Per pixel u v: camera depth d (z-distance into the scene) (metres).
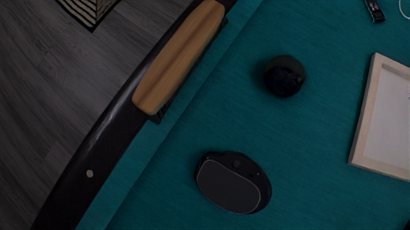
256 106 0.518
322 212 0.435
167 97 0.411
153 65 0.424
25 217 0.759
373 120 0.536
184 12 0.555
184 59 0.438
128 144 0.405
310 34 0.616
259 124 0.502
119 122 0.419
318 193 0.452
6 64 1.104
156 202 0.400
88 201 0.340
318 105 0.538
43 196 0.854
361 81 0.580
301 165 0.475
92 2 1.387
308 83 0.558
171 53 0.439
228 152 0.424
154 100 0.397
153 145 0.413
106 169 0.376
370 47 0.628
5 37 1.173
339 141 0.508
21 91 1.065
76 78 1.178
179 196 0.413
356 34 0.639
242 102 0.517
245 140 0.483
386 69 0.601
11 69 1.101
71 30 1.292
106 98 1.168
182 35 0.458
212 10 0.491
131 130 0.418
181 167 0.440
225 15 0.558
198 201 0.415
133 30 1.362
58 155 0.978
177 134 0.467
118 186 0.367
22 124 0.988
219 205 0.393
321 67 0.581
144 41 1.344
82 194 0.343
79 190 0.345
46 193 0.867
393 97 0.569
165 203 0.402
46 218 0.299
